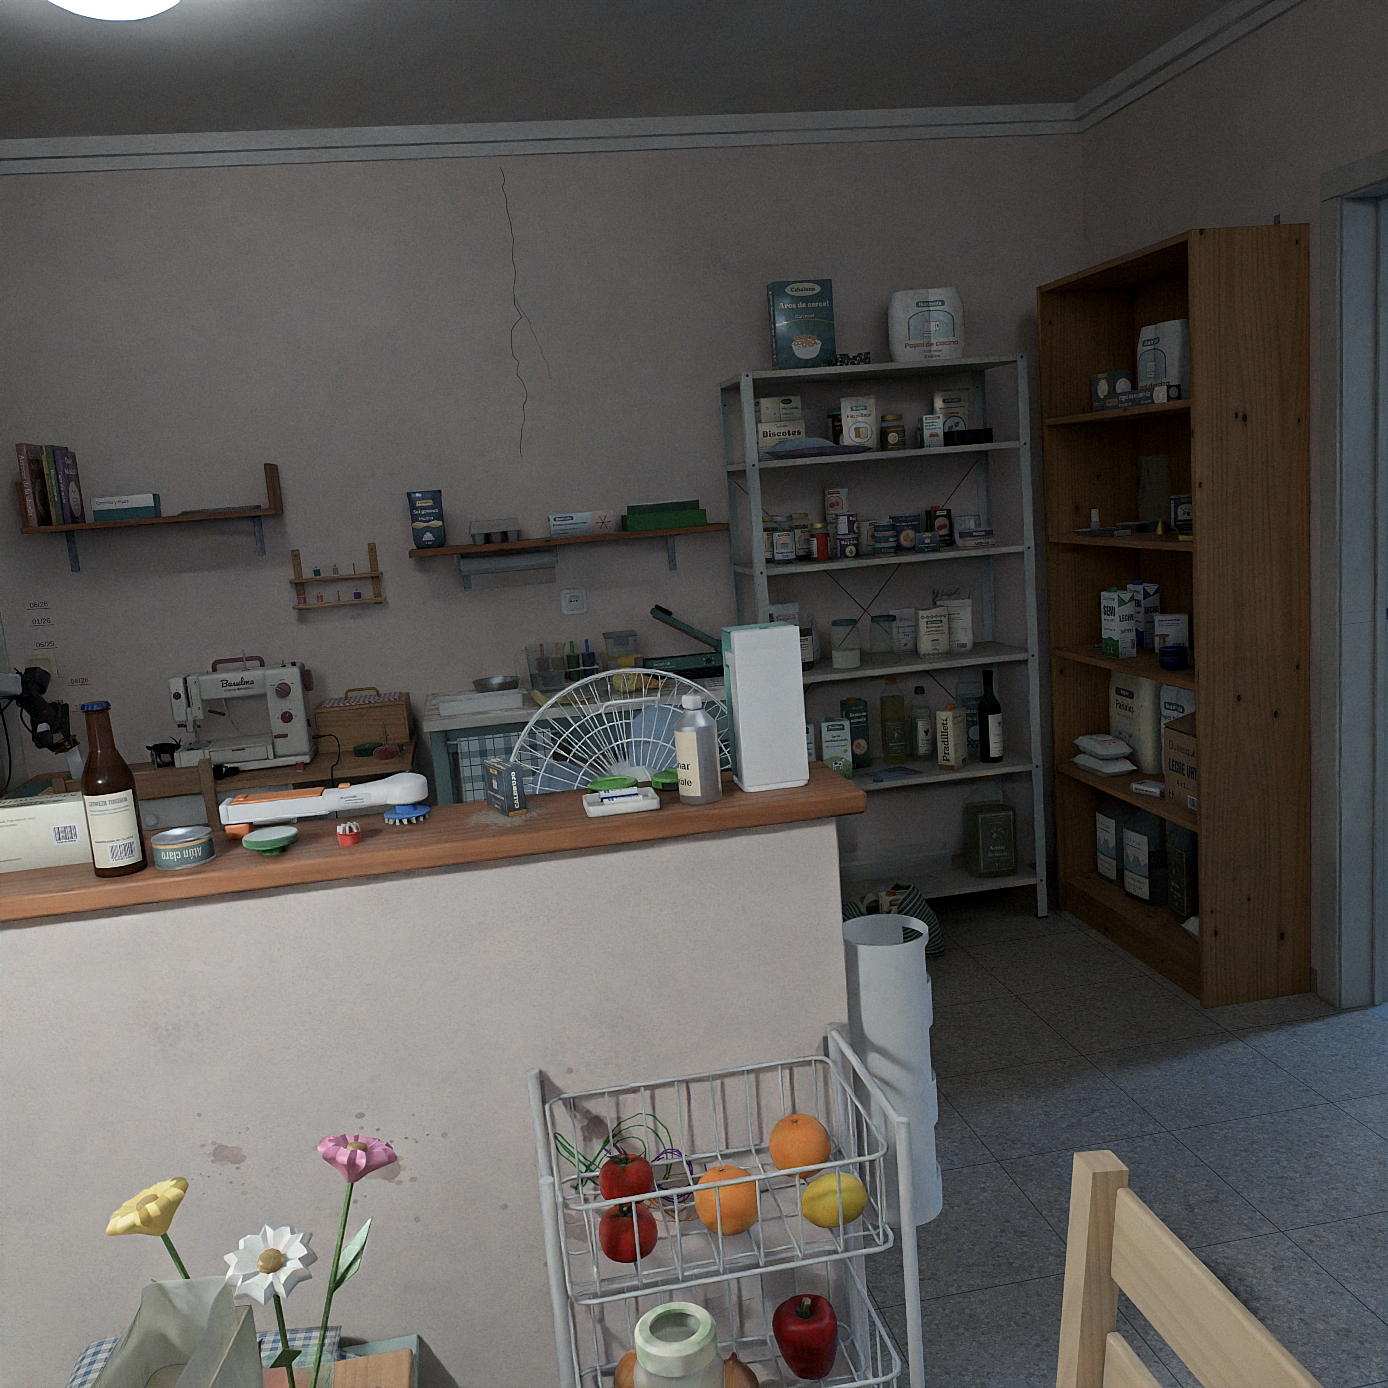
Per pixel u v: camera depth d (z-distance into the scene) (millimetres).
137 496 3721
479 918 1565
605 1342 1678
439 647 4074
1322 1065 3069
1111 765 3928
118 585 3878
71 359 3764
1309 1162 2665
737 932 1627
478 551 3885
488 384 3982
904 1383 2119
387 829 1587
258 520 3918
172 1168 1543
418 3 2876
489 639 4098
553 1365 1670
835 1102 1627
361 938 1543
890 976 1672
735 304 4080
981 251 4195
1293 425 3222
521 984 1587
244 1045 1537
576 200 3948
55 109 3392
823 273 4115
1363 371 3103
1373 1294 2243
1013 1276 2373
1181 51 3529
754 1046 1654
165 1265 1559
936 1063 3240
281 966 1531
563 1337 1356
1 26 2814
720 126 3948
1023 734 4472
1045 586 4406
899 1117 1404
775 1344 1722
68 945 1484
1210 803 3337
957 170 4142
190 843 1482
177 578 3905
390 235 3868
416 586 4034
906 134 4078
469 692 4042
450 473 4001
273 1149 1562
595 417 4054
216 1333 781
